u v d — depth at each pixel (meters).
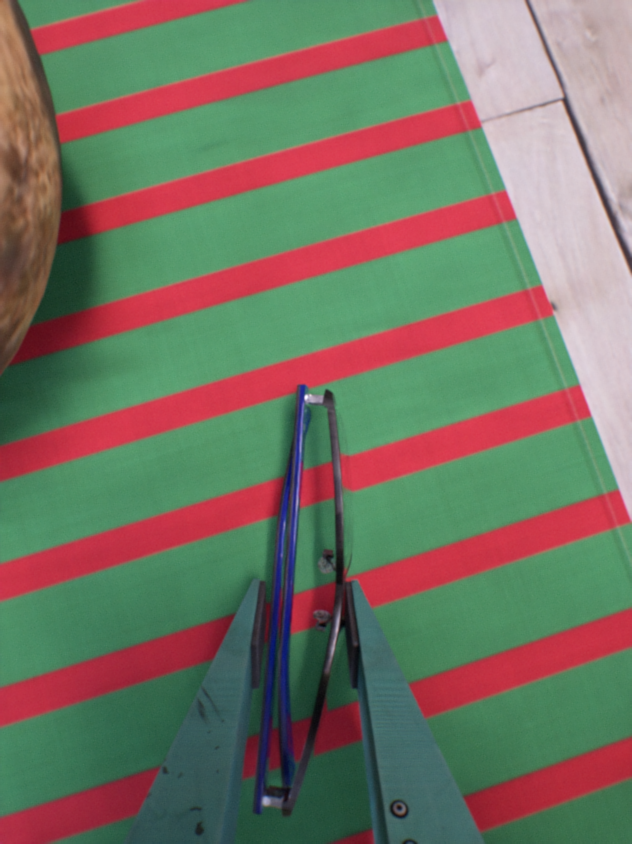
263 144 0.222
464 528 0.203
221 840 0.098
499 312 0.214
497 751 0.193
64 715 0.192
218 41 0.228
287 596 0.176
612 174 0.224
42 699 0.193
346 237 0.217
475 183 0.221
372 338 0.212
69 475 0.203
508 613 0.199
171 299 0.213
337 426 0.176
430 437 0.207
